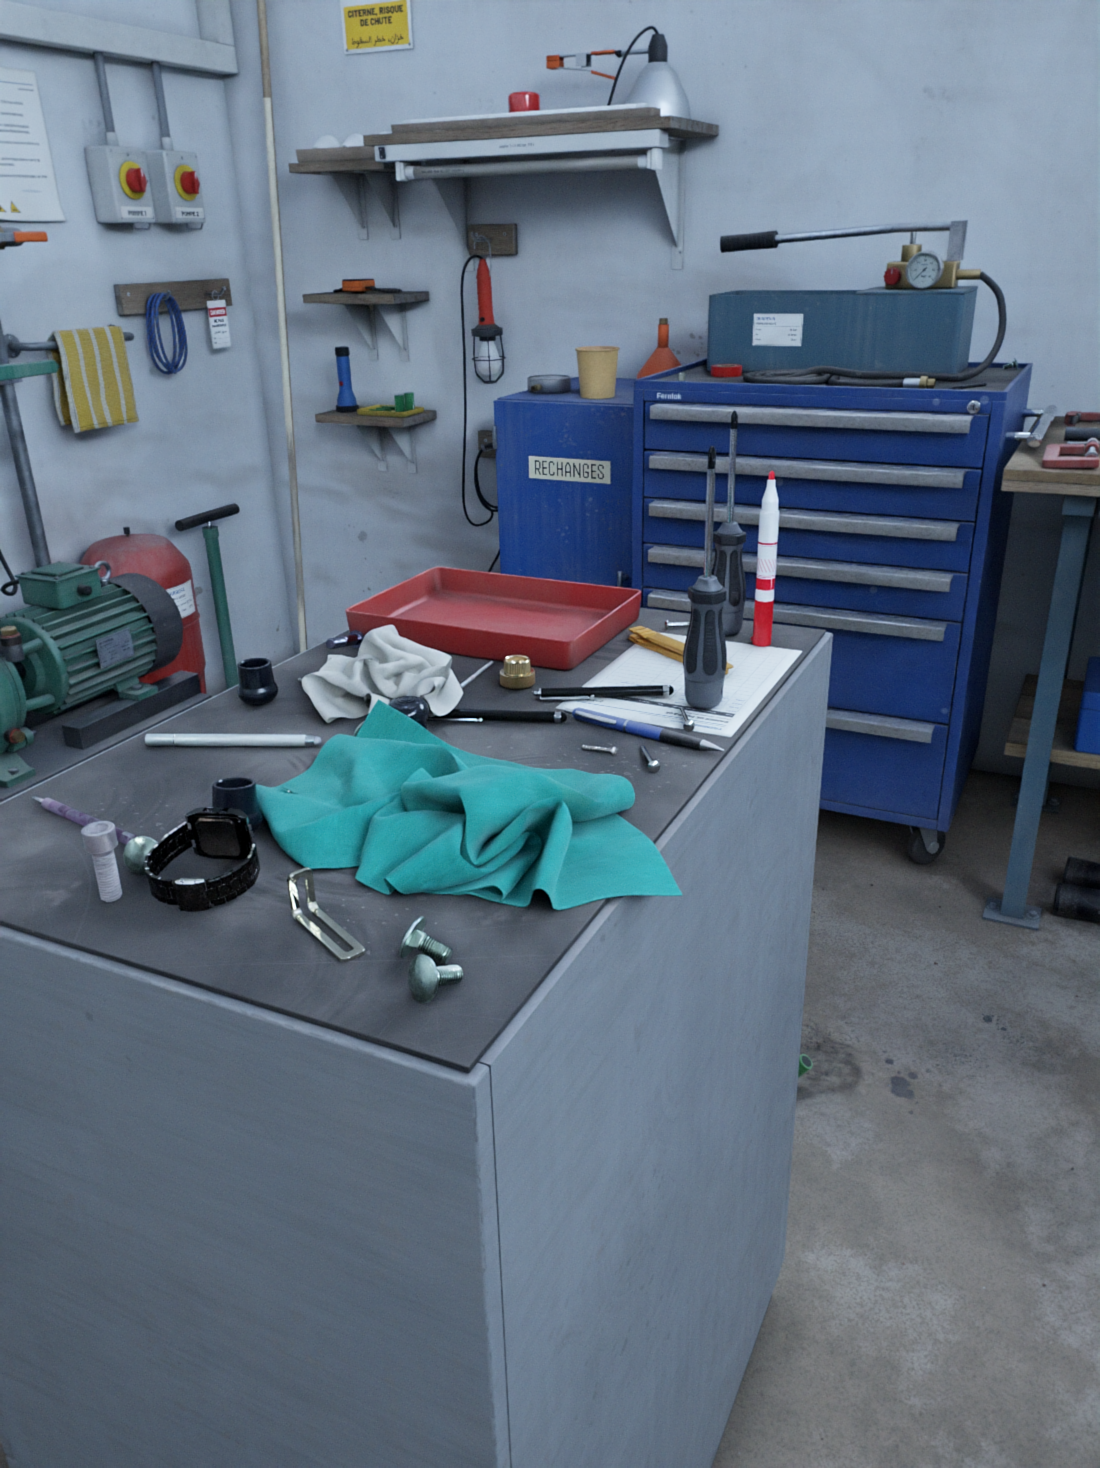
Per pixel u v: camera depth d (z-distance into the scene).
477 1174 0.545
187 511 3.141
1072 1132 1.694
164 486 3.052
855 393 2.044
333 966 0.604
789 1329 1.401
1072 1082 1.791
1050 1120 1.716
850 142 2.438
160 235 2.912
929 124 2.364
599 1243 0.730
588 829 0.732
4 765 2.167
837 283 2.550
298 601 3.366
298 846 0.702
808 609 2.219
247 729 0.899
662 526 2.298
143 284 2.861
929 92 2.344
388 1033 0.552
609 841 0.719
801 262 2.566
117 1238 0.715
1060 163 2.292
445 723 0.902
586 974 0.633
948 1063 1.835
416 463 3.196
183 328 2.934
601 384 2.482
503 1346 0.607
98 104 2.691
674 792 0.783
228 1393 0.725
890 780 2.286
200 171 3.000
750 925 0.976
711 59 2.497
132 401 2.787
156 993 0.603
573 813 0.726
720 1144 1.001
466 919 0.643
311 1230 0.621
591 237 2.751
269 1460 0.733
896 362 2.229
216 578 3.125
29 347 2.546
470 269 2.911
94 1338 0.777
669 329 2.750
